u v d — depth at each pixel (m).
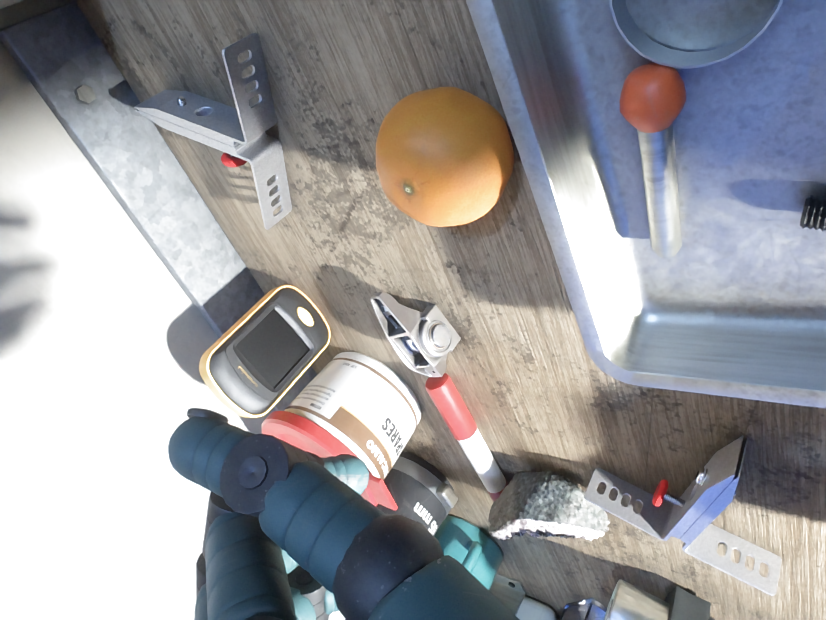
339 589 0.104
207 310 0.441
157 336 0.424
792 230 0.210
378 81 0.271
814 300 0.223
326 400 0.419
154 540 0.429
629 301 0.266
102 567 0.400
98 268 0.389
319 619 0.170
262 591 0.110
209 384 0.388
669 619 0.397
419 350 0.351
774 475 0.301
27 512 0.362
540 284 0.301
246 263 0.461
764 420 0.280
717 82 0.192
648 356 0.258
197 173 0.411
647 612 0.409
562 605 0.577
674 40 0.190
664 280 0.255
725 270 0.235
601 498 0.367
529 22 0.195
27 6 0.348
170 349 0.432
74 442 0.382
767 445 0.290
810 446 0.275
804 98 0.181
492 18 0.185
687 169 0.217
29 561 0.364
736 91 0.190
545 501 0.397
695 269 0.243
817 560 0.326
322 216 0.365
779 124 0.190
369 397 0.425
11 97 0.345
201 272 0.436
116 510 0.406
